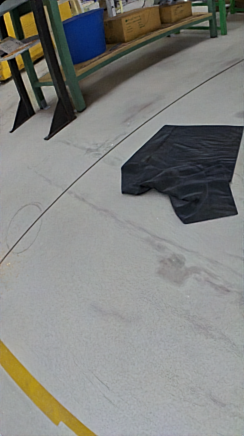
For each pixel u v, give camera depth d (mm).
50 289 792
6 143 1295
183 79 1437
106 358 691
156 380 664
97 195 977
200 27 1929
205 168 1006
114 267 821
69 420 610
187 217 889
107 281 799
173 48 1791
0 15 752
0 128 1435
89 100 1414
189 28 1969
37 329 729
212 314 744
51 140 1222
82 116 1312
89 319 743
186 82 1411
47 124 1327
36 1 704
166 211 918
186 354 695
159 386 657
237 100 1267
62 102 1193
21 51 847
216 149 1064
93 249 857
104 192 982
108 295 777
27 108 1369
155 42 1943
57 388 649
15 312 756
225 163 1019
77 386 654
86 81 1604
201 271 805
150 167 1011
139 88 1420
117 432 602
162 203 936
